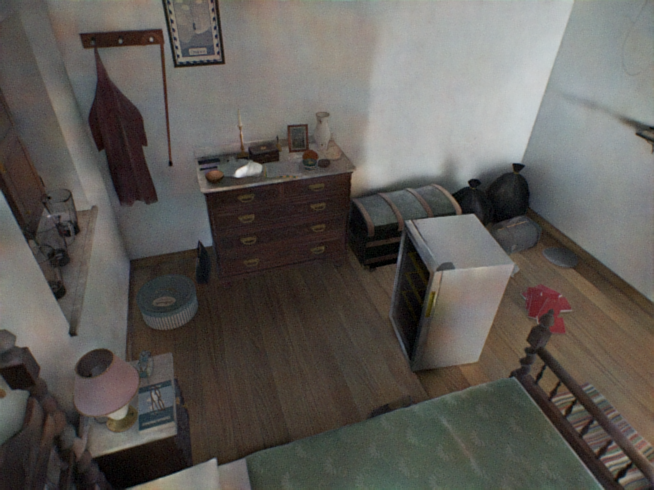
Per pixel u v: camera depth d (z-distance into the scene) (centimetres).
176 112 289.8
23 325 140.1
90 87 265.4
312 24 283.3
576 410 253.0
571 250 374.0
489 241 242.9
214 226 302.7
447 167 390.6
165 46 264.7
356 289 333.9
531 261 362.7
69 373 172.2
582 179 352.1
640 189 307.3
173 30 259.7
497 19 320.9
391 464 172.3
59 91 232.7
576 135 350.1
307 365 277.3
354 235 354.2
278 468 170.9
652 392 263.6
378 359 281.6
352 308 317.8
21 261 147.4
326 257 342.0
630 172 312.2
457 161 390.1
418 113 347.9
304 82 304.4
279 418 248.0
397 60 315.9
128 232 331.4
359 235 342.6
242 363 278.1
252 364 277.6
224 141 312.0
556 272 351.8
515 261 362.6
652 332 301.7
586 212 354.0
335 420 247.3
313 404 255.3
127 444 166.5
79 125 262.9
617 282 336.7
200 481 157.2
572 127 352.4
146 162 303.6
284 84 300.9
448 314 244.0
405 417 188.4
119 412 166.2
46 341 155.8
